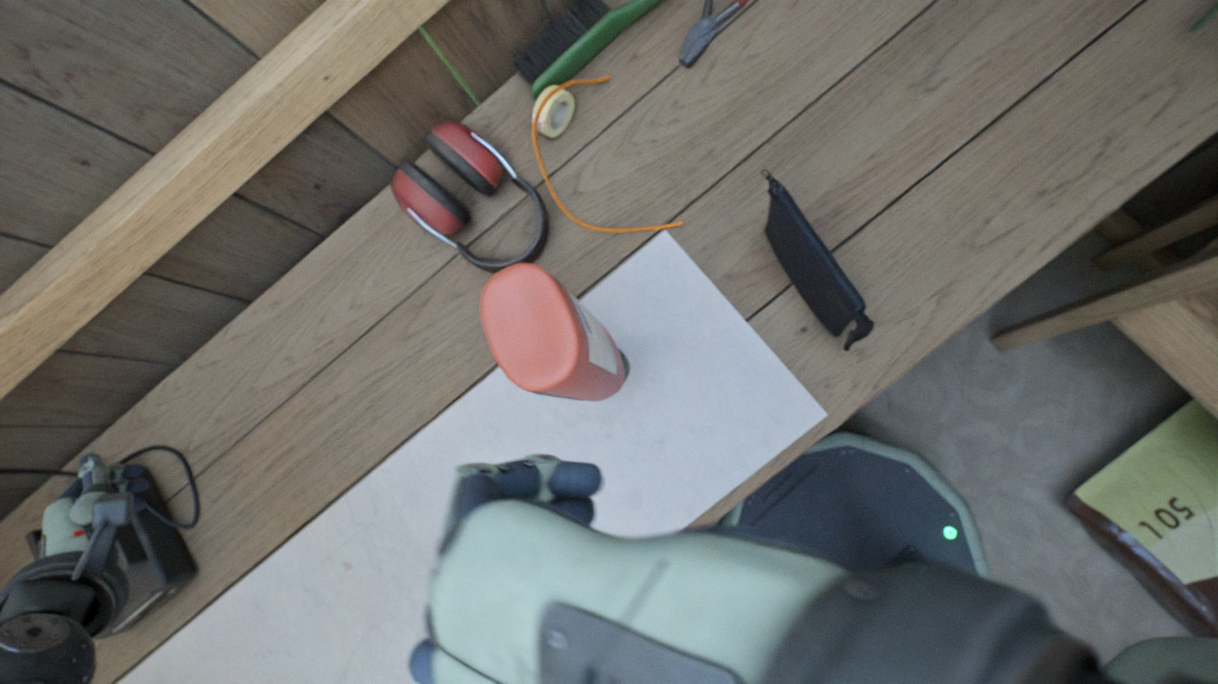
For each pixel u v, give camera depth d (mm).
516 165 699
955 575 80
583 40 665
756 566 95
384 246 720
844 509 1142
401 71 658
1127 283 911
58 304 581
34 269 567
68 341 665
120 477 496
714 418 602
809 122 631
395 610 642
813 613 83
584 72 700
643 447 613
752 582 92
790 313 603
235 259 724
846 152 618
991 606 72
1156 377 1275
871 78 625
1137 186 554
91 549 339
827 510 1148
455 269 694
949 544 1094
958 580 79
